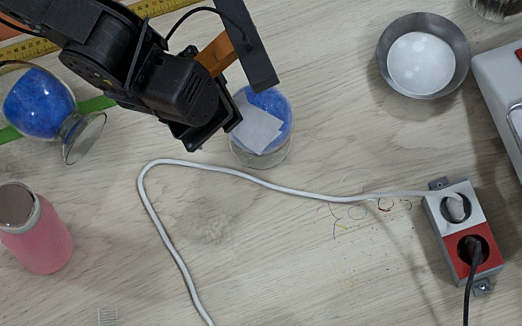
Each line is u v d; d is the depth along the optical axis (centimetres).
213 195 169.7
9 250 156.6
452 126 171.7
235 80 173.9
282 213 169.0
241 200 169.5
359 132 171.7
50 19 135.2
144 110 144.5
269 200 169.4
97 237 168.5
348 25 175.7
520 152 160.1
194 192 169.9
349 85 173.5
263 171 170.5
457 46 173.3
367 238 167.9
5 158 171.5
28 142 172.0
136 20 139.5
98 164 171.1
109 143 171.8
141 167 170.9
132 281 166.9
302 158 170.9
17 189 147.4
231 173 170.0
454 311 165.2
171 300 166.1
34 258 157.5
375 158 170.7
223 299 166.1
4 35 272.6
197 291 166.4
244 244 167.9
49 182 170.5
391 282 166.3
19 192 147.3
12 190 147.3
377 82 173.5
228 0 145.0
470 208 165.6
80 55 137.1
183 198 169.7
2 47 175.6
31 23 137.0
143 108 143.9
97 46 135.8
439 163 170.4
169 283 166.7
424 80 173.2
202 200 169.6
